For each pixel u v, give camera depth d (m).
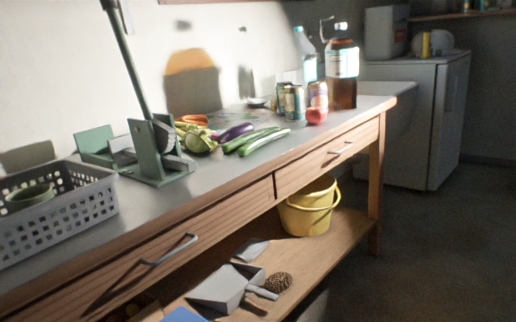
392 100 1.354
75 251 0.555
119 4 1.082
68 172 0.755
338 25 1.146
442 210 1.982
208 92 1.407
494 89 2.295
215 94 1.436
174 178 0.790
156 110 1.246
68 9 0.980
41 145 0.992
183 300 1.207
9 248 0.526
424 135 2.019
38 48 0.944
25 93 0.940
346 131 1.197
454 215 1.922
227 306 1.110
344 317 1.337
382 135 1.423
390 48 1.997
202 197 0.711
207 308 1.161
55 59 0.979
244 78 1.543
